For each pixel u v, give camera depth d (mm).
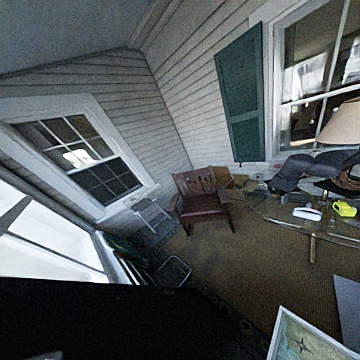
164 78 1725
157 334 425
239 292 983
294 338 519
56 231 900
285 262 1072
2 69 936
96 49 1280
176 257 1377
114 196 1736
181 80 1603
